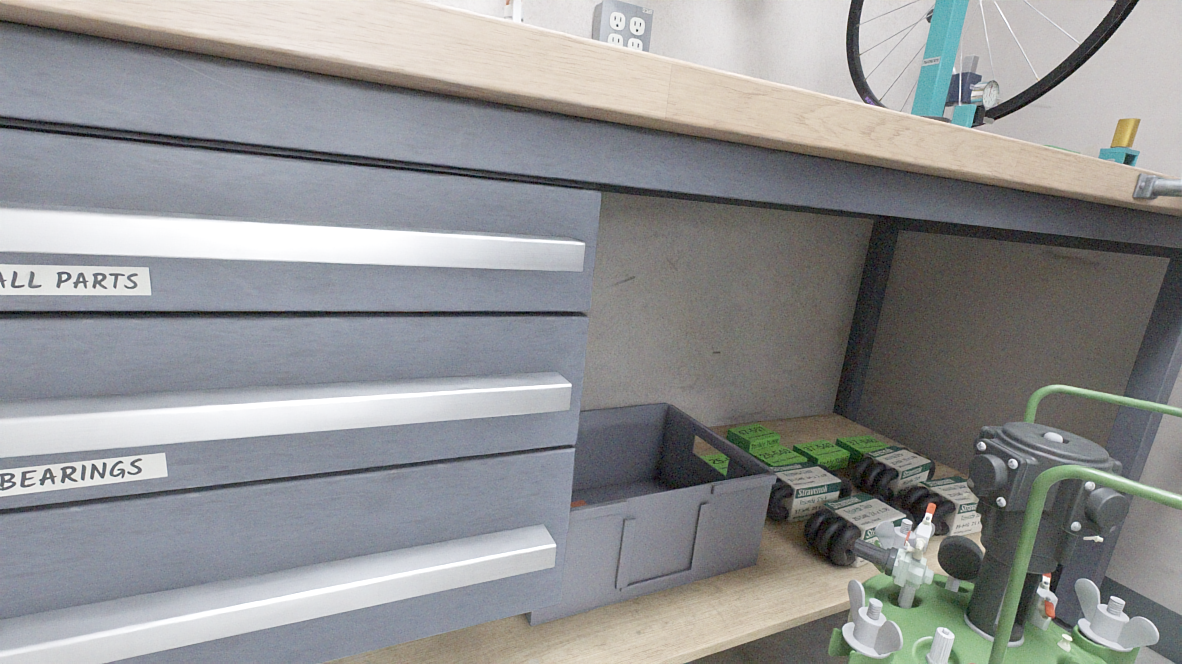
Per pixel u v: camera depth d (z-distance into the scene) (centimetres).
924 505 106.4
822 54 140.8
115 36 31.3
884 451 124.9
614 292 132.9
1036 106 131.7
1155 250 104.4
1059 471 42.7
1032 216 74.2
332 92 37.1
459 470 48.4
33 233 30.2
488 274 45.0
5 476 35.1
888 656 56.7
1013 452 53.4
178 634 38.7
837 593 87.3
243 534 42.1
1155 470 113.8
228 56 34.0
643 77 40.5
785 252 152.4
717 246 142.2
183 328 37.2
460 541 49.8
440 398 42.4
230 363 38.9
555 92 38.1
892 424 166.2
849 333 171.8
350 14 32.0
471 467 48.8
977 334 144.3
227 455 40.3
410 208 41.3
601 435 108.3
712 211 138.8
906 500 109.1
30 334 33.9
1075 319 125.5
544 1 109.4
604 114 42.4
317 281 39.9
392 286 42.1
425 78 34.8
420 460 46.7
